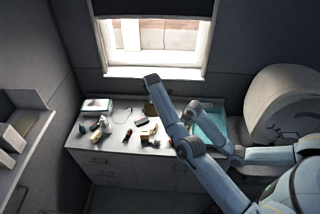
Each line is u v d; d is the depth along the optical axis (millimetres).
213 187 551
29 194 875
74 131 1258
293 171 531
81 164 1369
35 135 681
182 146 640
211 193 557
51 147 1095
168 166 1256
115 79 1373
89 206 1646
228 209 510
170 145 1179
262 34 1019
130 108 1421
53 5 973
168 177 1409
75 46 1178
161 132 1255
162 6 984
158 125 1299
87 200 1637
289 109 1116
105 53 1366
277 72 921
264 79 963
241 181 1776
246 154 862
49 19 990
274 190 599
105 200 1695
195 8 977
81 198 1524
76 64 1290
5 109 726
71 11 1000
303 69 917
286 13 907
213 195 551
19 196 799
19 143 612
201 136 1224
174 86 1383
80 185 1510
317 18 895
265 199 642
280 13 913
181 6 975
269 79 929
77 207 1441
